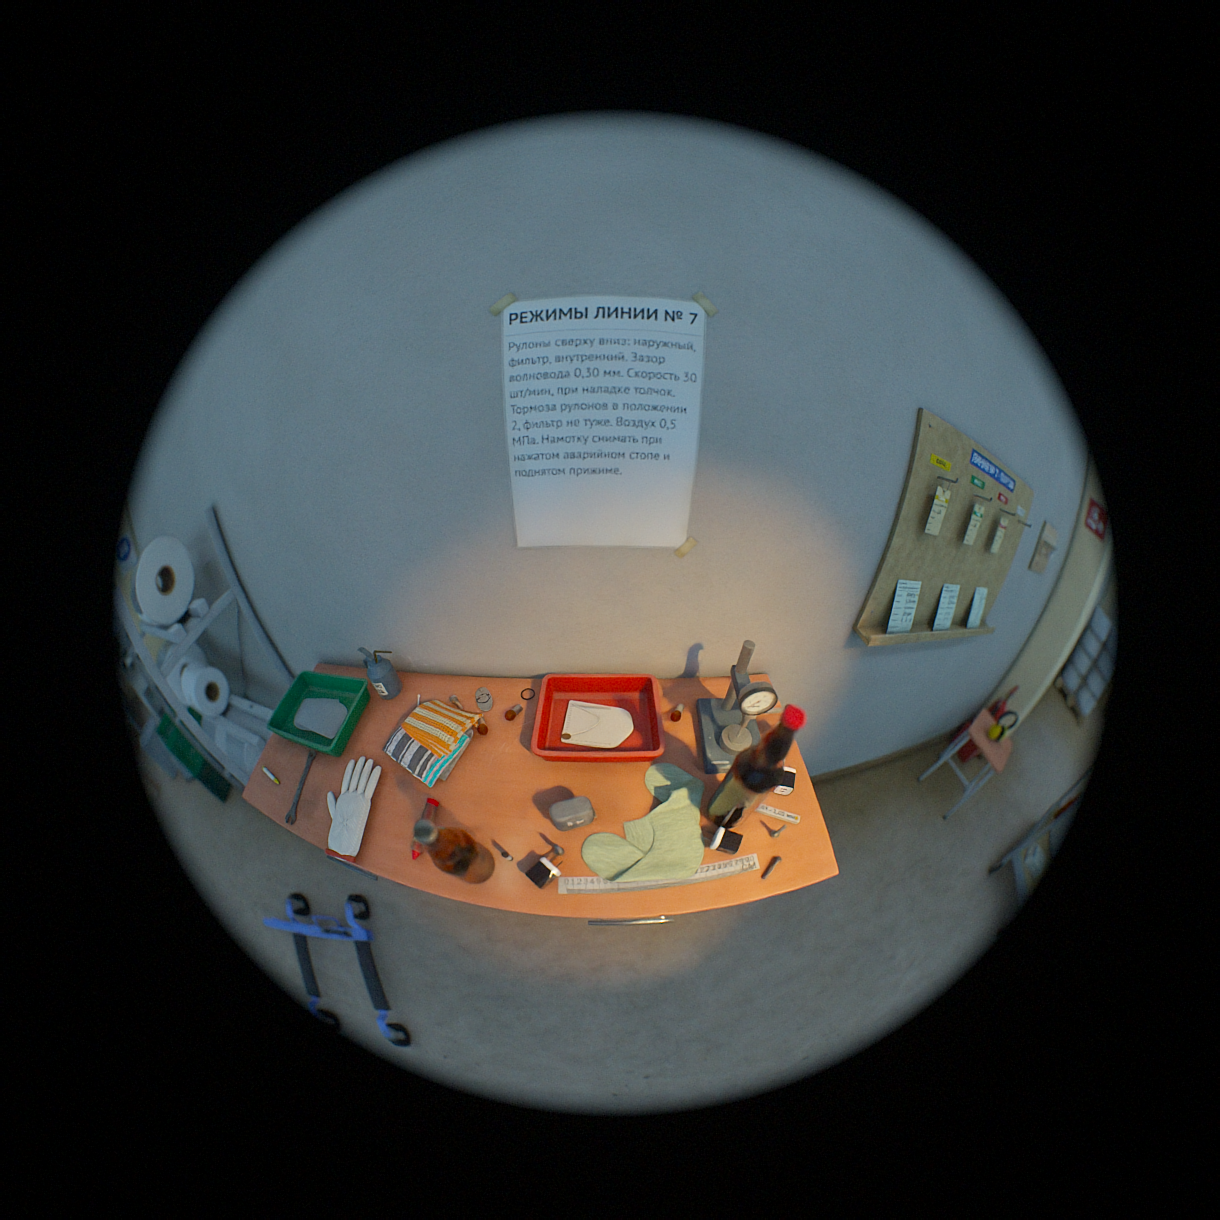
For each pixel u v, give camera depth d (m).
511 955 0.694
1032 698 0.722
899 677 0.831
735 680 0.566
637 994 0.586
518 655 0.716
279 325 0.210
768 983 0.549
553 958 0.705
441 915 0.776
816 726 0.948
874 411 0.392
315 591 0.597
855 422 0.411
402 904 0.767
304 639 0.693
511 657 0.720
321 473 0.437
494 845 0.428
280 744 0.485
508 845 0.431
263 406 0.310
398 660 0.731
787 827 0.442
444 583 0.602
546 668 0.741
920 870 0.726
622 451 0.468
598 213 0.222
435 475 0.474
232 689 0.935
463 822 0.454
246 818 0.737
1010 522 0.451
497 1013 0.464
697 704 0.665
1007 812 0.672
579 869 0.407
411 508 0.505
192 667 0.504
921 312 0.232
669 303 0.326
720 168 0.133
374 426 0.406
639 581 0.609
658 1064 0.297
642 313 0.338
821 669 0.773
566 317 0.339
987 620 0.699
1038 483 0.351
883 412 0.389
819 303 0.291
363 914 0.641
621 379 0.401
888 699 0.902
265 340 0.215
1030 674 0.765
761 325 0.335
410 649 0.707
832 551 0.567
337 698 0.633
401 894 0.803
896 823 0.979
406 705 0.651
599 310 0.334
